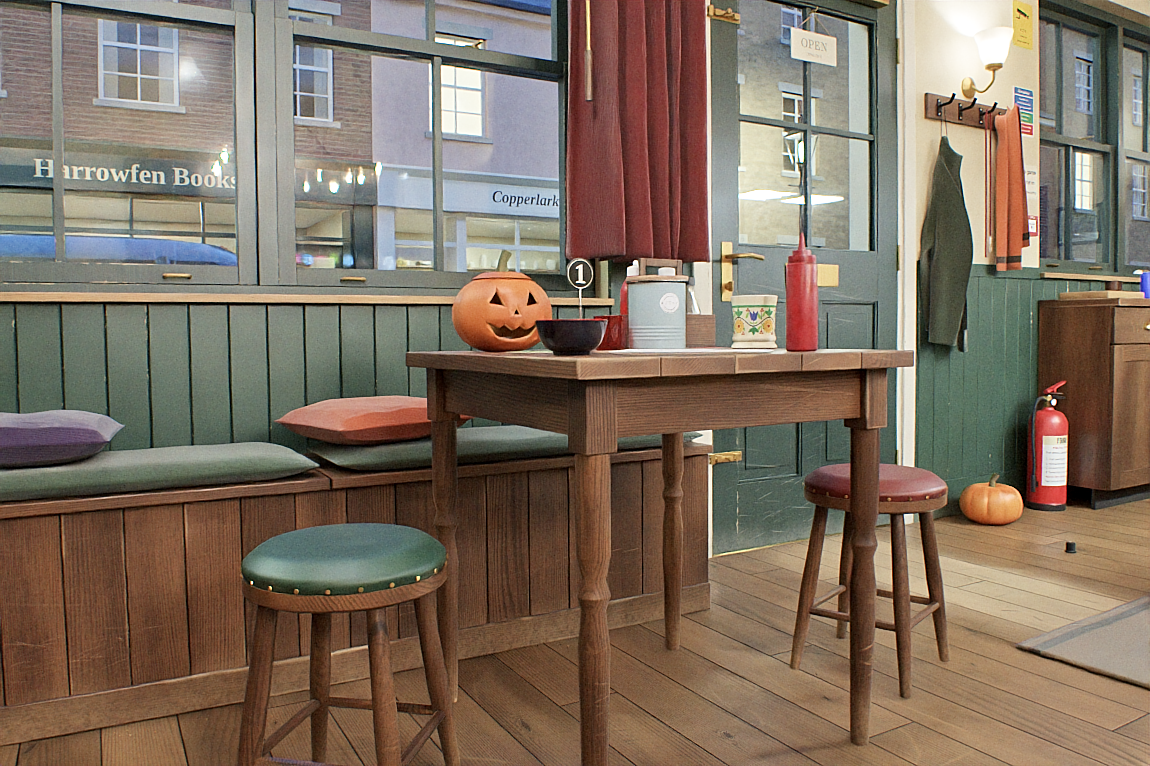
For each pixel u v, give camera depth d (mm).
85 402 1994
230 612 1765
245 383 2171
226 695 1759
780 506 3074
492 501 2047
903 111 3300
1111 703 1709
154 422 2070
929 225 3358
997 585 2545
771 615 2314
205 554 1737
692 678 1895
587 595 1250
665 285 1680
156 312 2063
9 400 1918
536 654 2050
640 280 1685
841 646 2074
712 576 2698
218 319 2134
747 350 1503
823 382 1479
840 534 3232
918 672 1902
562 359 1210
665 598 2068
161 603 1700
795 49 3006
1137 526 3266
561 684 1870
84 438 1623
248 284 2260
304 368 2246
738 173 2928
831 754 1536
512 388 1458
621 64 2484
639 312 1697
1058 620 2221
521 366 1319
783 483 3077
